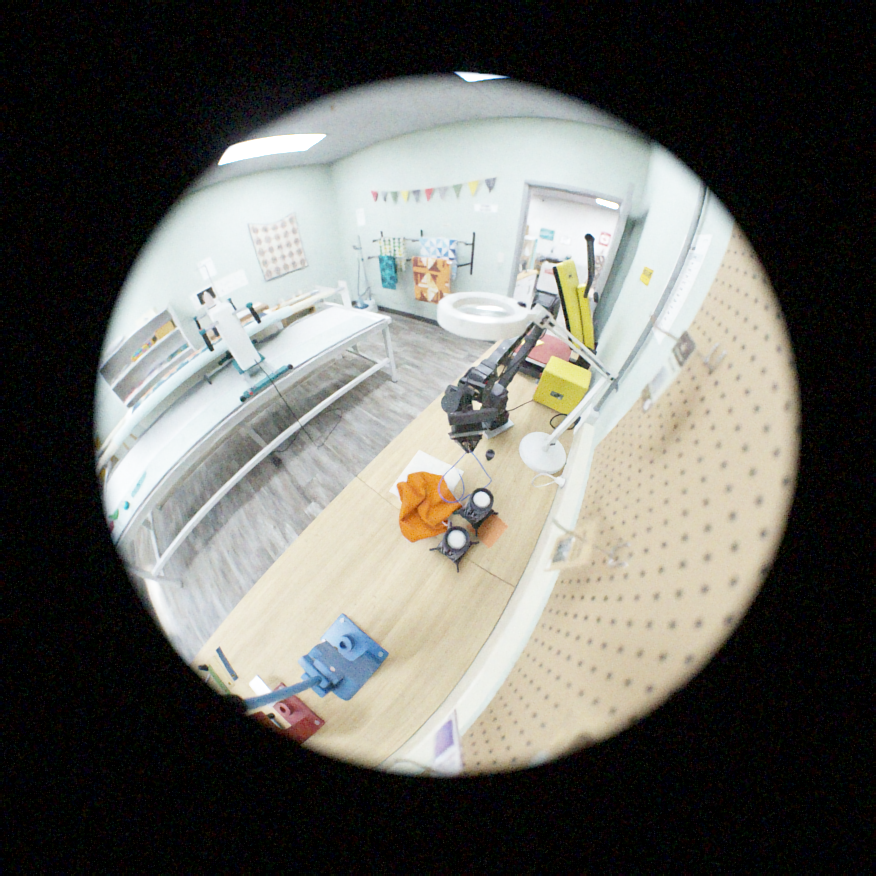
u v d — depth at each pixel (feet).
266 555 3.861
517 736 0.298
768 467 0.187
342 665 0.896
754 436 0.253
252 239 6.311
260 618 1.311
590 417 2.214
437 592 1.695
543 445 2.675
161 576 2.168
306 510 4.703
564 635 0.605
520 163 4.216
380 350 9.417
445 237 7.524
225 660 0.867
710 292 0.522
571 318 2.597
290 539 4.199
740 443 0.300
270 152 3.112
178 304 4.954
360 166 6.252
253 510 4.515
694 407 0.560
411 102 2.352
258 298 8.279
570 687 0.362
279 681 0.938
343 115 2.441
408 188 6.485
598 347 4.224
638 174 2.640
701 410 0.514
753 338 0.277
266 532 4.211
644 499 0.671
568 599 0.765
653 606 0.346
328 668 0.772
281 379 4.043
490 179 5.006
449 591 1.703
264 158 3.368
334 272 11.133
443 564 1.861
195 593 2.733
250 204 5.152
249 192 4.695
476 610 1.594
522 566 1.844
